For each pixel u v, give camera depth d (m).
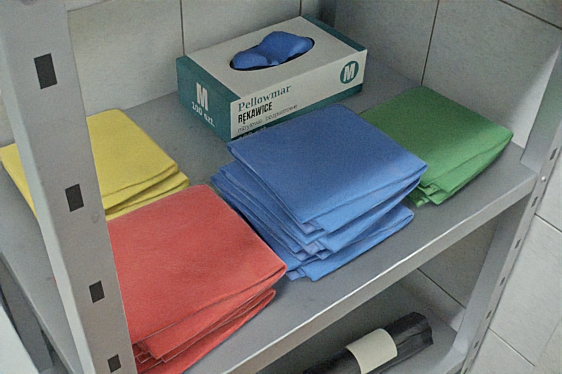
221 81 0.760
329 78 0.815
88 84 0.789
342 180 0.638
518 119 0.810
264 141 0.679
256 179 0.647
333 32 0.860
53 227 0.333
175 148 0.767
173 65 0.856
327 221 0.597
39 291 0.598
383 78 0.901
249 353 0.556
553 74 0.687
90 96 0.800
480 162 0.727
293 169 0.648
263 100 0.760
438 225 0.684
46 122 0.296
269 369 0.977
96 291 0.380
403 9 0.894
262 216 0.644
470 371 1.091
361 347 0.953
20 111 0.285
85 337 0.397
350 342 1.019
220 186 0.686
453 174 0.709
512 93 0.802
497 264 0.869
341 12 0.940
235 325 0.569
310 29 0.864
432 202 0.711
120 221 0.606
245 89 0.748
